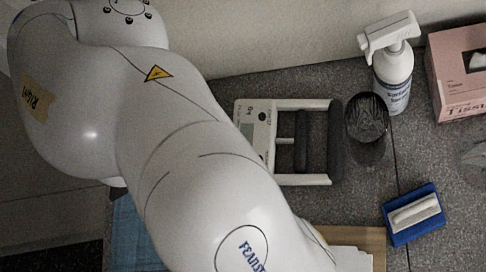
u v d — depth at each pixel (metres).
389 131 0.885
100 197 1.743
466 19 0.882
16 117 1.826
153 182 0.287
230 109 0.891
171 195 0.274
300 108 0.876
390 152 0.873
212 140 0.297
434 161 0.869
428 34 0.848
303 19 0.794
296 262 0.317
